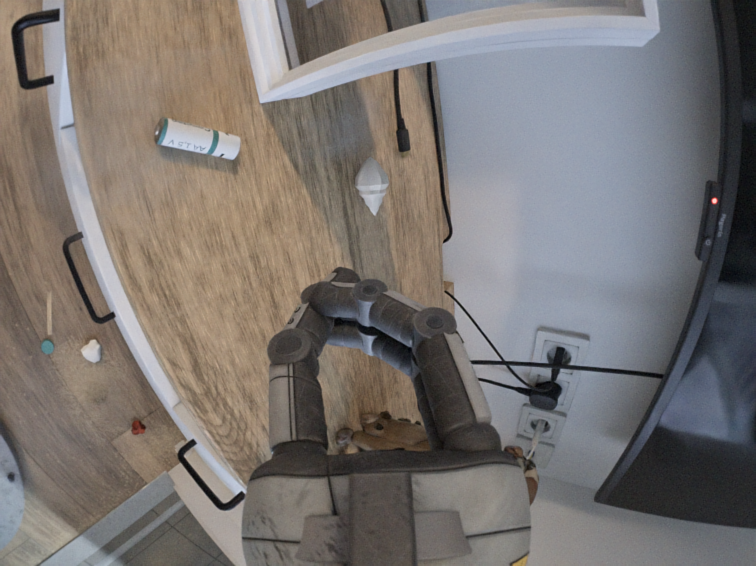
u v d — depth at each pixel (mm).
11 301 375
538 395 438
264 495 76
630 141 266
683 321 294
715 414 207
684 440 239
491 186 396
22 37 88
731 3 79
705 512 230
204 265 173
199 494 640
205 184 164
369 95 265
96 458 531
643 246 302
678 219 262
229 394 197
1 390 349
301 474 79
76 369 504
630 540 353
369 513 56
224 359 192
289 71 168
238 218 187
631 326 346
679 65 190
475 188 410
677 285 288
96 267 313
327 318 152
